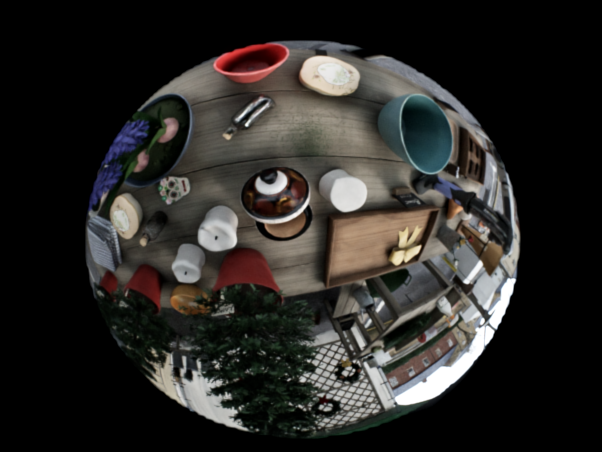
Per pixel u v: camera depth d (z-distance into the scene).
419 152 0.299
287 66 0.176
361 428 0.679
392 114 0.193
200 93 0.172
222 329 0.201
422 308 0.766
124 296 0.220
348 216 0.400
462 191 0.280
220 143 0.256
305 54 0.152
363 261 0.542
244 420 0.091
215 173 0.289
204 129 0.228
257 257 0.390
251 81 0.178
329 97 0.240
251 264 0.352
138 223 0.257
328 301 1.966
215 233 0.296
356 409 1.193
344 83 0.193
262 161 0.301
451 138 0.215
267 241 0.415
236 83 0.183
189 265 0.312
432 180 0.361
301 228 0.330
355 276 0.569
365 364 1.884
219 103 0.203
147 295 0.284
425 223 0.518
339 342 2.243
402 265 0.597
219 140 0.252
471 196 0.251
